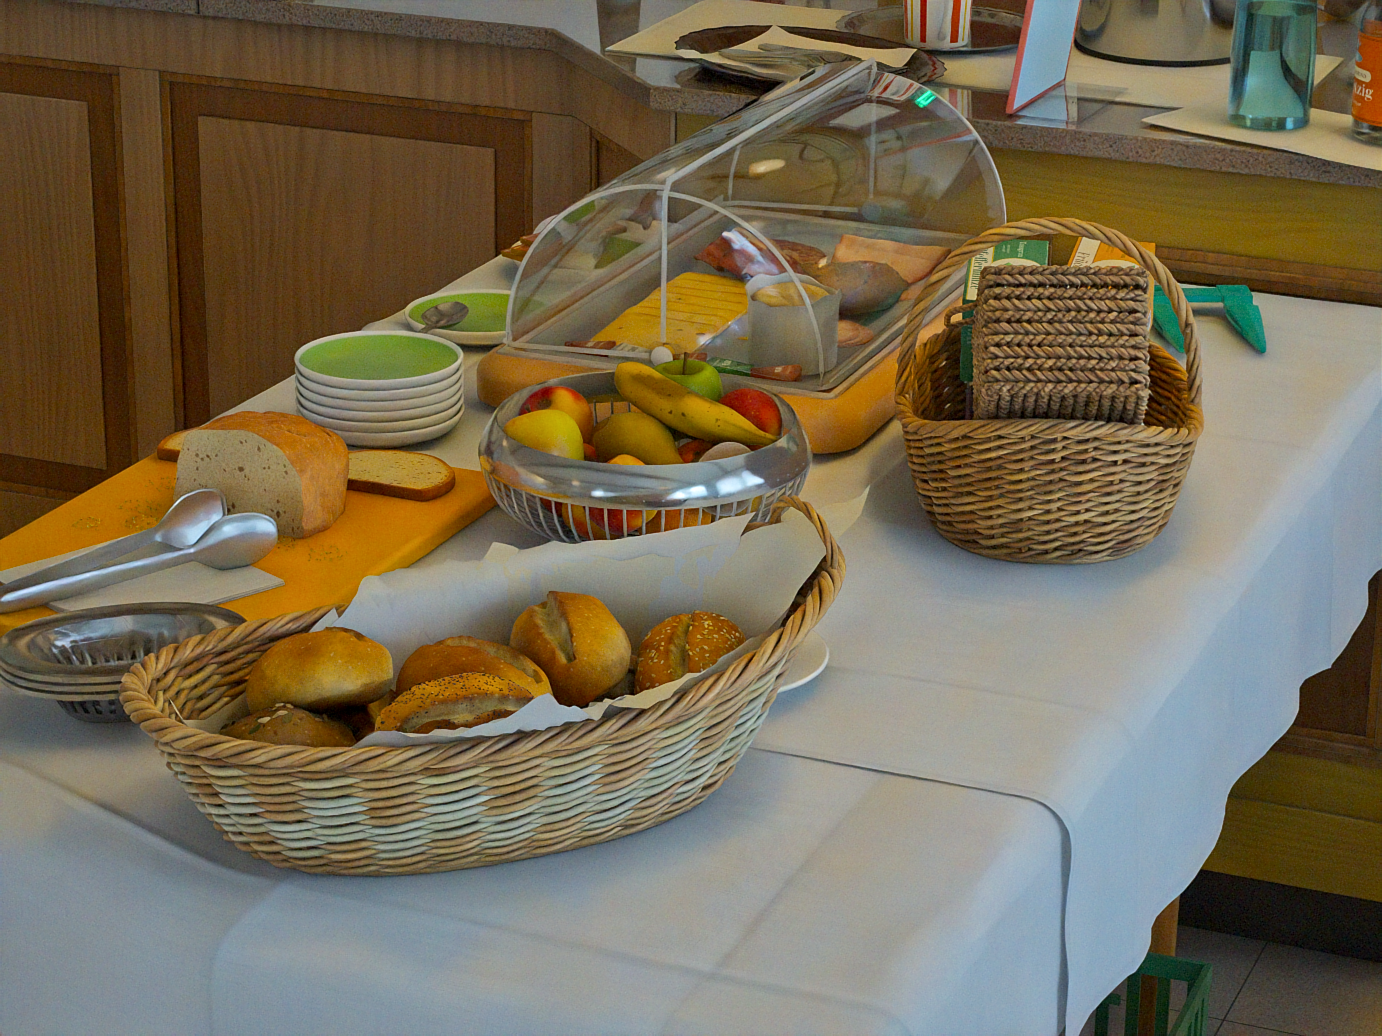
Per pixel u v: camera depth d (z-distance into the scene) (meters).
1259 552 2.739
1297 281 3.386
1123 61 3.673
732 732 2.212
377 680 2.180
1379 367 3.177
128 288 4.192
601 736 2.119
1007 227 2.731
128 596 2.526
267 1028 2.062
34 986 2.187
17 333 4.279
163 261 4.156
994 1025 2.164
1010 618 2.567
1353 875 3.571
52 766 2.302
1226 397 3.073
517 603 2.336
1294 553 2.842
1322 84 3.596
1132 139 3.377
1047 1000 2.276
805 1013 1.987
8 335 4.285
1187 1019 3.201
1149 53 3.660
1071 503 2.781
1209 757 2.613
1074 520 2.636
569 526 2.674
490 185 3.949
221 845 2.190
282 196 4.063
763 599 2.296
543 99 3.884
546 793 2.134
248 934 2.075
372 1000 2.029
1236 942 3.696
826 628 2.545
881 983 2.023
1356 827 3.552
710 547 2.335
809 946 2.066
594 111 3.808
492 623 2.331
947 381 2.918
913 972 2.042
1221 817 2.673
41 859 2.176
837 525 2.285
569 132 3.884
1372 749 3.517
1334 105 3.507
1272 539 2.772
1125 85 3.579
